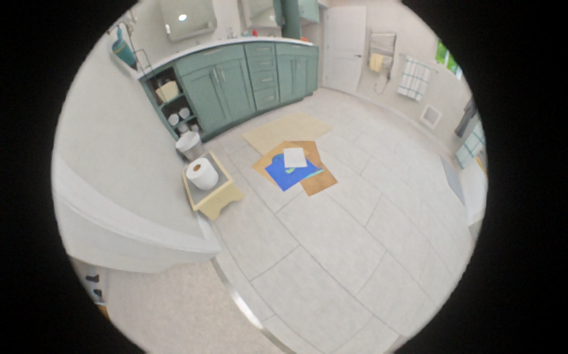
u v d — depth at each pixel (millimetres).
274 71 913
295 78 1101
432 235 231
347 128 984
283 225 533
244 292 346
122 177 157
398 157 679
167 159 511
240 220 572
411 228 341
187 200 514
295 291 333
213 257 453
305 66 1042
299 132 979
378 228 421
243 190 685
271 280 377
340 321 188
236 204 632
